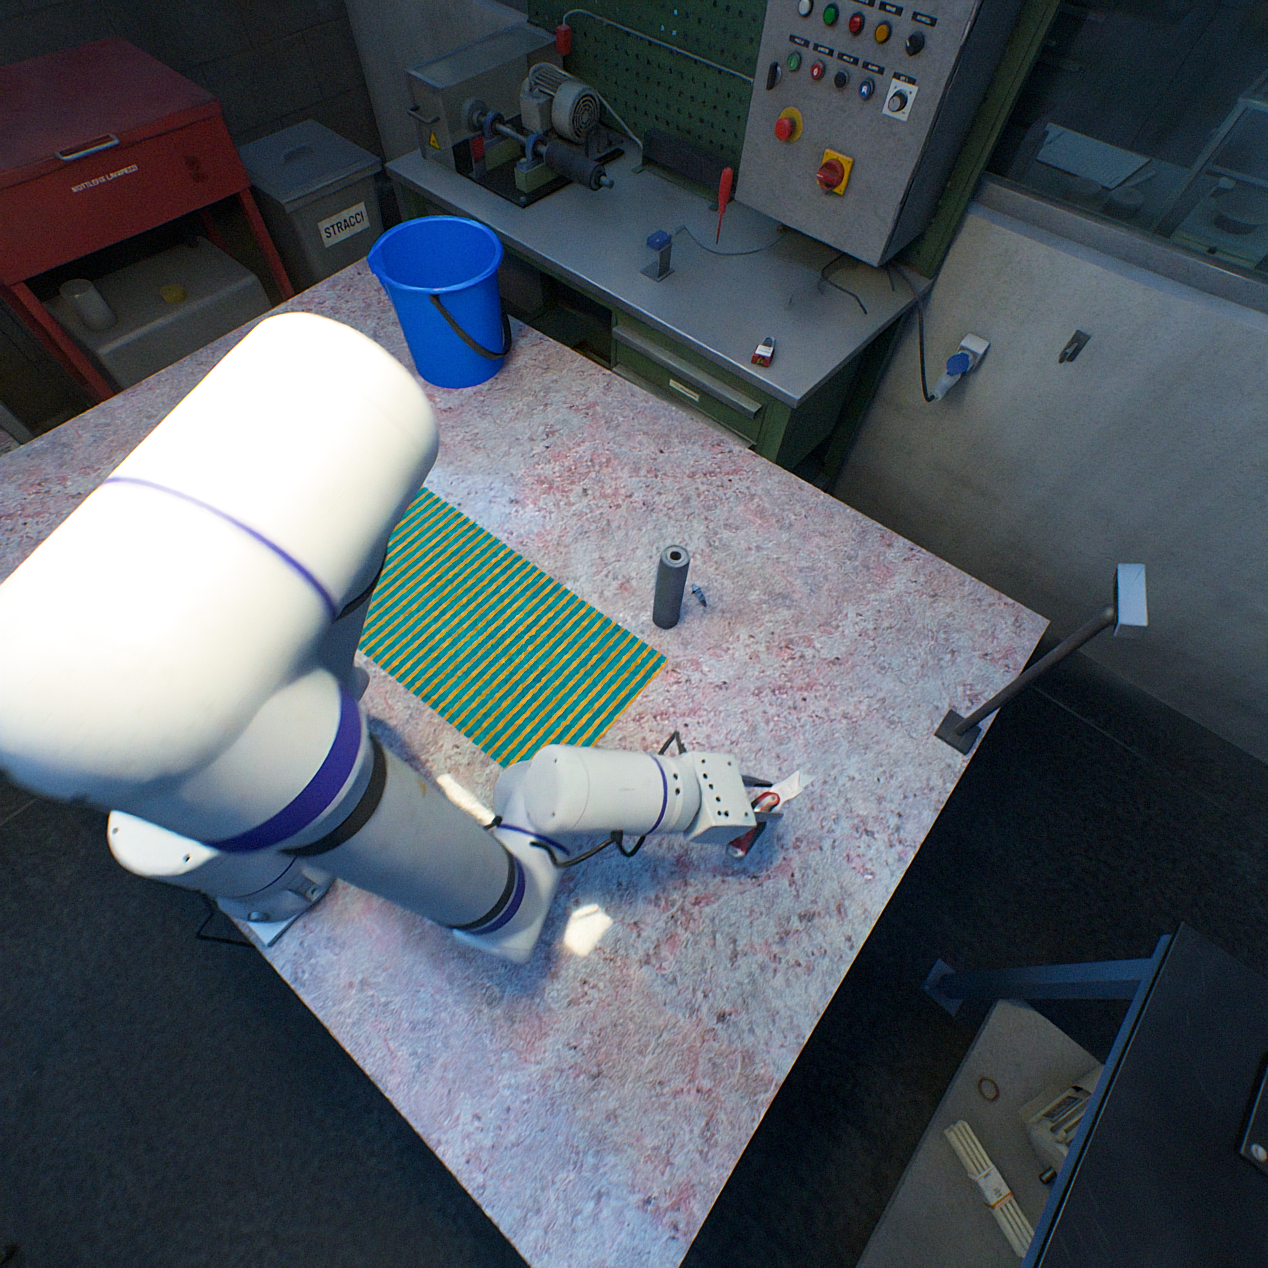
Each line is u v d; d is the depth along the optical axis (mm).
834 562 1324
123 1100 1494
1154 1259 786
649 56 1742
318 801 395
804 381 1441
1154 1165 827
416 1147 1456
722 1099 882
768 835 1056
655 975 954
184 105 1828
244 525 328
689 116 1827
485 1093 882
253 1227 1391
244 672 325
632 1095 883
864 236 1438
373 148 2814
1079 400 1623
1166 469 1594
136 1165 1440
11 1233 1390
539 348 1633
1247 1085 870
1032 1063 1365
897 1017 1591
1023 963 1654
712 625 1247
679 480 1425
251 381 358
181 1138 1461
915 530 2236
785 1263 1373
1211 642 1797
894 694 1182
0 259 1737
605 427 1500
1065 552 1912
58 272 2296
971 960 1655
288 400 358
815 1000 941
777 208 1531
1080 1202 808
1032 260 1501
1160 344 1444
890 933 1684
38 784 299
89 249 1852
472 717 1144
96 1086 1507
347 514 371
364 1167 1439
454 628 1231
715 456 1461
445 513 1365
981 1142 1299
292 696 364
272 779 361
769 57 1340
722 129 1734
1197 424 1494
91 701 283
